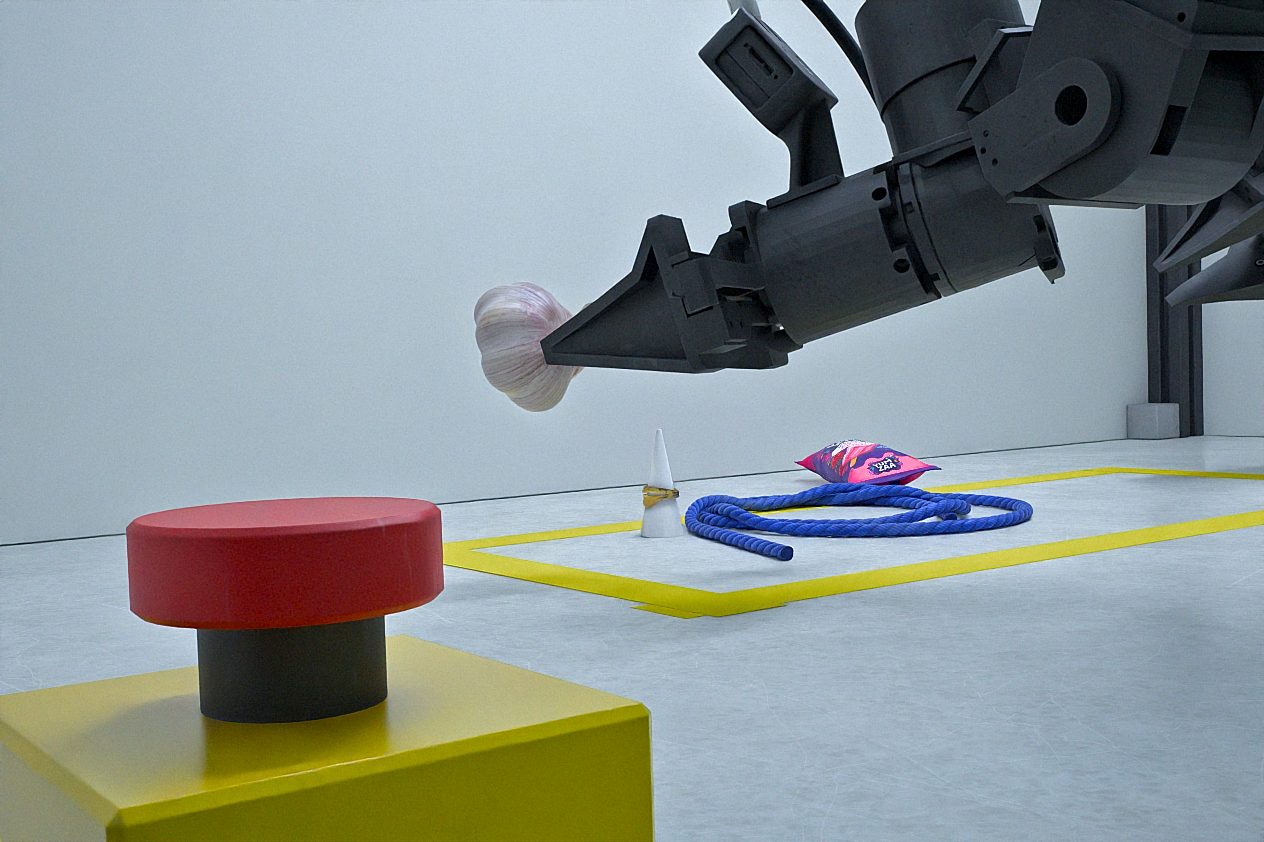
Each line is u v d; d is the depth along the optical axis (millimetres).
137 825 145
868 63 564
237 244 939
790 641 495
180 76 915
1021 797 314
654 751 361
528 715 178
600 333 585
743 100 563
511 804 171
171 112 913
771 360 622
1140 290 1512
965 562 664
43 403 871
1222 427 1499
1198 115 466
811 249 551
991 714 387
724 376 1183
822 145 574
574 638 513
